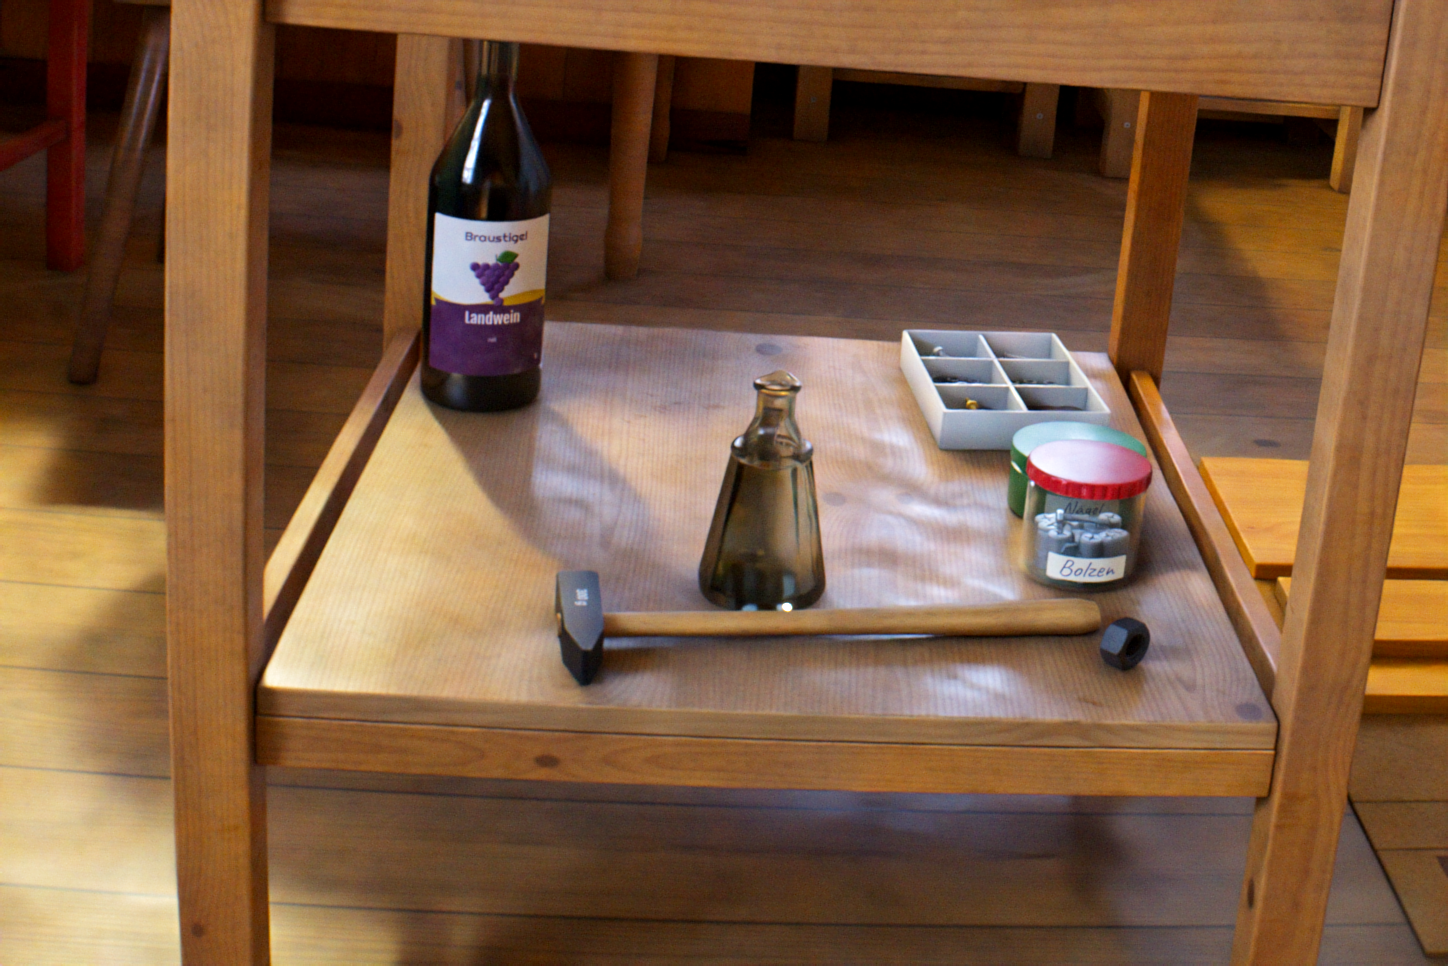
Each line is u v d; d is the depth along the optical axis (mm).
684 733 1044
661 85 3083
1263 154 3650
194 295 944
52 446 1797
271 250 2451
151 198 2596
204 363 951
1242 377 2422
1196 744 1096
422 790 1338
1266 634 1220
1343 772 1102
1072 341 2485
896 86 3672
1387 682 1628
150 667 1440
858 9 982
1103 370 1661
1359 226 1052
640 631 1097
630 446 1384
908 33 988
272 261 2410
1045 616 1168
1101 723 1084
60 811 1240
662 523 1266
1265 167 3549
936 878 1318
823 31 981
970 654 1143
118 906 1153
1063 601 1183
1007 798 1430
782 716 1052
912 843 1357
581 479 1317
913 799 1414
